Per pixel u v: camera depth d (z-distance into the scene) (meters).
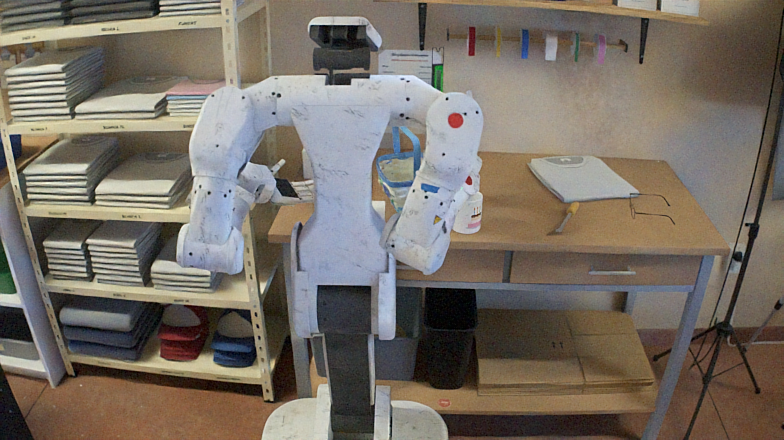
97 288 2.160
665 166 2.177
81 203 2.023
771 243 2.353
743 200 2.278
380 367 2.129
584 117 2.186
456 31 2.085
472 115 1.212
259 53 2.160
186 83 1.923
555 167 2.086
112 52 2.181
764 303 2.487
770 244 2.355
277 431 1.701
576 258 1.736
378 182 2.026
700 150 2.203
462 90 2.177
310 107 1.235
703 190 2.274
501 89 2.165
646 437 2.048
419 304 2.222
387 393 1.667
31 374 2.348
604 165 2.110
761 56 2.015
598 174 2.043
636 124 2.181
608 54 2.076
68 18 1.771
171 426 2.184
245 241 2.013
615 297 2.514
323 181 1.287
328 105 1.234
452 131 1.216
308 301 1.373
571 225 1.778
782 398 2.228
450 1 1.810
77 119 1.875
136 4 1.713
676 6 1.805
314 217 1.322
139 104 1.858
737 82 2.070
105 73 2.219
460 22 2.070
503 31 2.073
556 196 1.944
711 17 1.976
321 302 1.372
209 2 1.722
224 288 2.188
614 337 2.263
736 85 2.076
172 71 2.206
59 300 2.376
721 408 2.222
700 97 2.112
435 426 1.728
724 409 2.215
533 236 1.722
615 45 1.983
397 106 1.233
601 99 2.151
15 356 2.312
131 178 2.071
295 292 1.354
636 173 2.114
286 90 1.234
